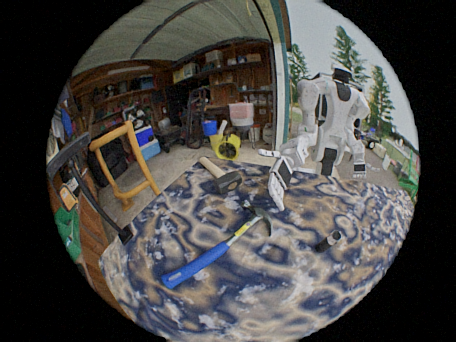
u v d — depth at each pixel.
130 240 0.214
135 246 0.202
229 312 0.090
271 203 0.345
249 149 2.425
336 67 0.263
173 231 0.272
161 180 1.696
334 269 0.116
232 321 0.068
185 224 0.296
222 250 0.211
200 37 0.983
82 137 0.095
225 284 0.153
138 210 1.129
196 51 1.479
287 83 1.372
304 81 0.437
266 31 0.734
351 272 0.078
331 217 0.249
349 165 1.573
